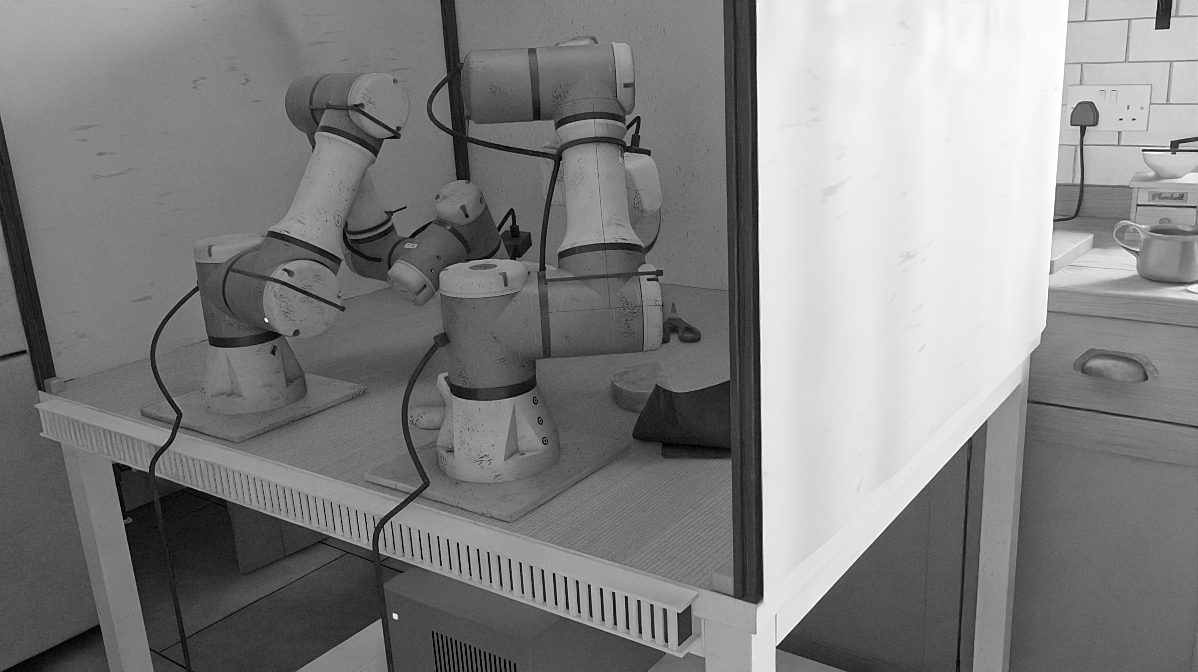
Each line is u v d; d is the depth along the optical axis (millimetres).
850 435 911
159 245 1556
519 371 1030
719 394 1073
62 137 1420
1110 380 1529
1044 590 1684
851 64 812
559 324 1010
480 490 1014
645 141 1799
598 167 1041
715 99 1698
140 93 1501
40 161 1401
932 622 1811
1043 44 1281
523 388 1039
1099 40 1946
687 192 1776
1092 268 1625
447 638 1615
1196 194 1745
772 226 735
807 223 787
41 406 1371
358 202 1331
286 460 1138
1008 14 1139
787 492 822
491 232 1358
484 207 1329
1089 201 2021
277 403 1278
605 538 923
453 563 957
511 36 1909
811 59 756
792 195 762
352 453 1148
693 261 1805
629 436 1155
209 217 1620
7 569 2206
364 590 2590
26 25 1364
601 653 1670
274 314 1139
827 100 783
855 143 839
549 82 1045
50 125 1405
